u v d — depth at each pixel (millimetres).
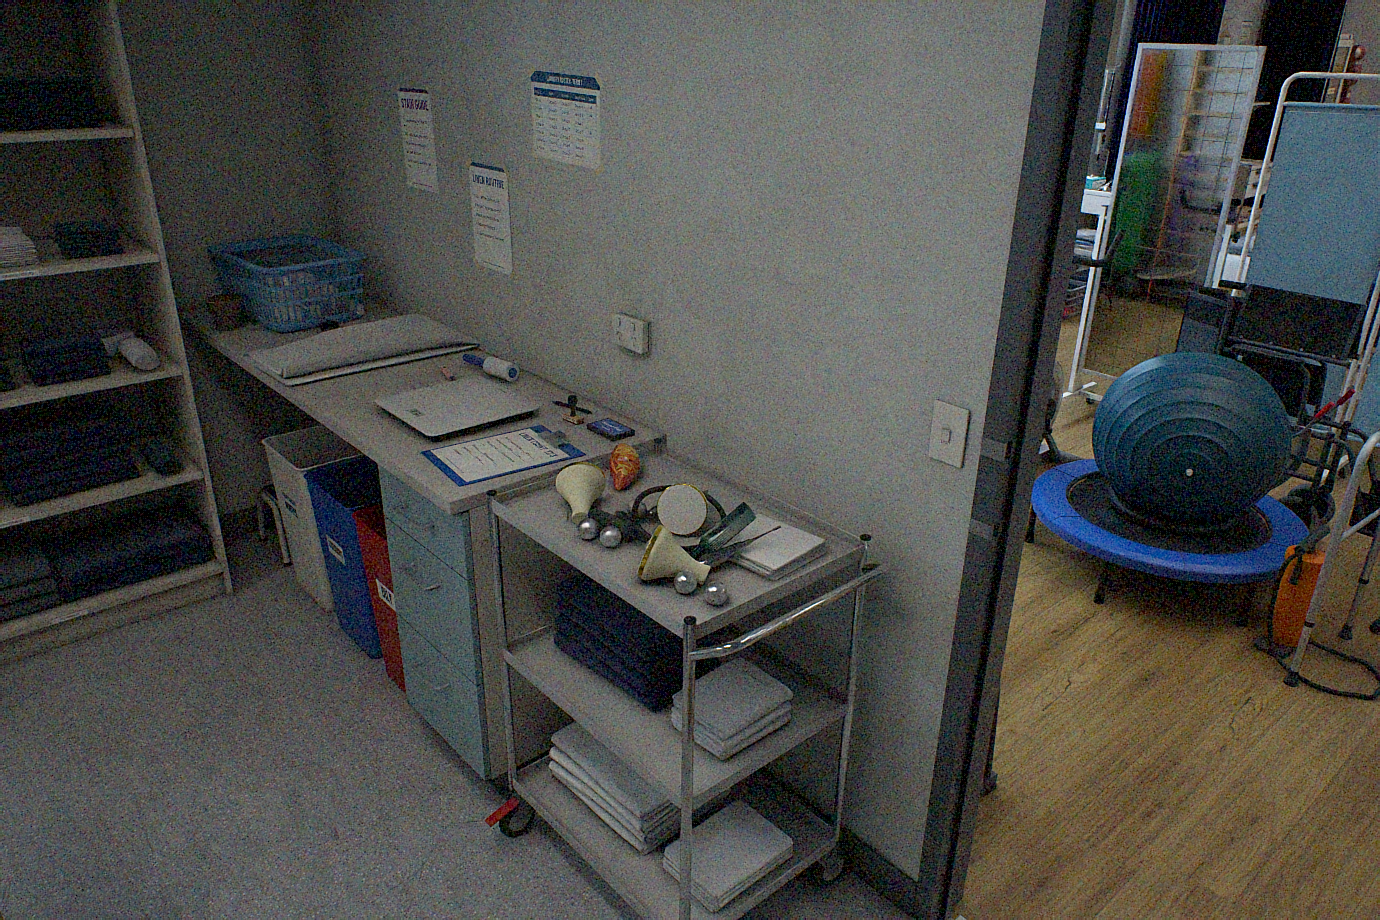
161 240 2936
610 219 2424
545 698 2487
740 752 1969
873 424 1955
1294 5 8203
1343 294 4121
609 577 1806
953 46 1615
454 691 2439
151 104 3189
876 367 1911
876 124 1767
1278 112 3990
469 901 2257
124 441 3124
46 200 3079
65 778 2598
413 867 2345
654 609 1720
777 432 2170
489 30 2607
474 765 2466
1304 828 2509
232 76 3319
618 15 2210
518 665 2198
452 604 2306
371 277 3577
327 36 3341
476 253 2956
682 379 2373
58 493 3032
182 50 3199
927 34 1645
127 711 2852
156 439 3472
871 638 2115
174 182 3304
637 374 2505
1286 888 2332
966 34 1592
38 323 3168
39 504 2997
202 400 3586
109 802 2522
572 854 2390
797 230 1974
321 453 3446
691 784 1793
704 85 2064
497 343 3006
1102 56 1547
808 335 2025
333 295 3278
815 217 1930
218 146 3358
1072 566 3719
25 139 2645
